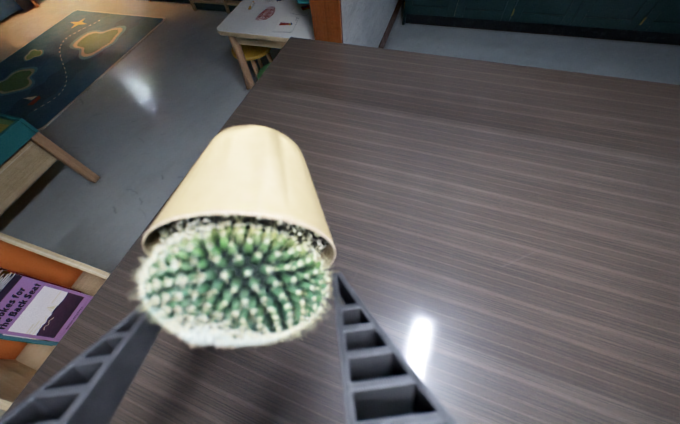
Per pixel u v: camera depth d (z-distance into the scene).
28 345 0.898
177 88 2.156
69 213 1.636
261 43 1.534
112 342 0.099
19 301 0.791
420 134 0.618
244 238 0.103
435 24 2.282
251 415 0.387
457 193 0.536
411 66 0.740
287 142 0.133
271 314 0.096
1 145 1.302
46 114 2.123
